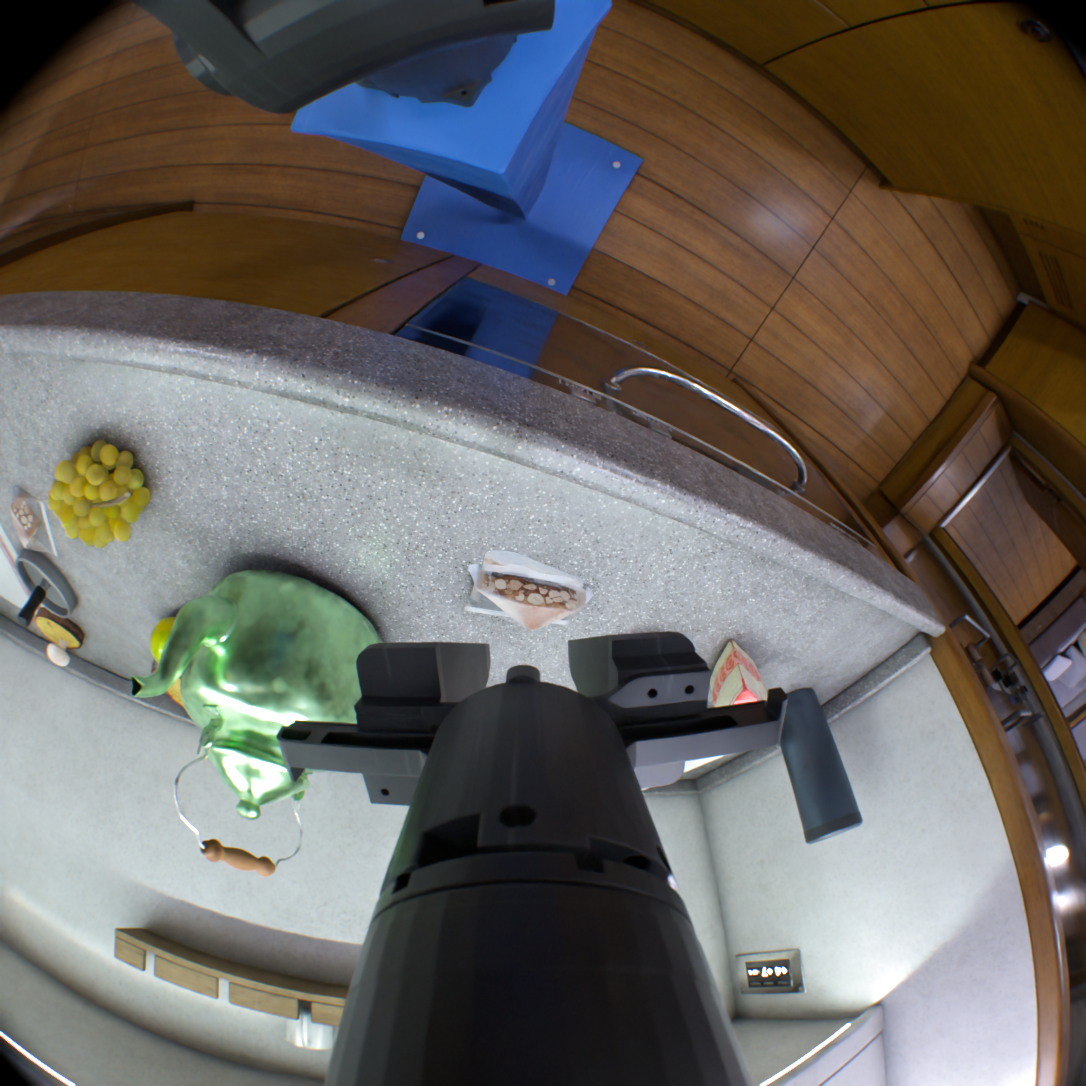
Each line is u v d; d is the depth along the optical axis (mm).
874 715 544
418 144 102
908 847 404
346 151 553
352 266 406
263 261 322
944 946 269
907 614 409
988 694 432
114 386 162
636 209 757
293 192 594
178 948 242
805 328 980
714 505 279
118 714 413
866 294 874
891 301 875
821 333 987
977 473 1155
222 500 253
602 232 802
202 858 373
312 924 400
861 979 349
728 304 943
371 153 574
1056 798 427
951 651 444
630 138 615
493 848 53
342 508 276
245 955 313
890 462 1338
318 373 185
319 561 310
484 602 362
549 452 237
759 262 847
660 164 665
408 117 91
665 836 753
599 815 62
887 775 486
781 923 536
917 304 864
